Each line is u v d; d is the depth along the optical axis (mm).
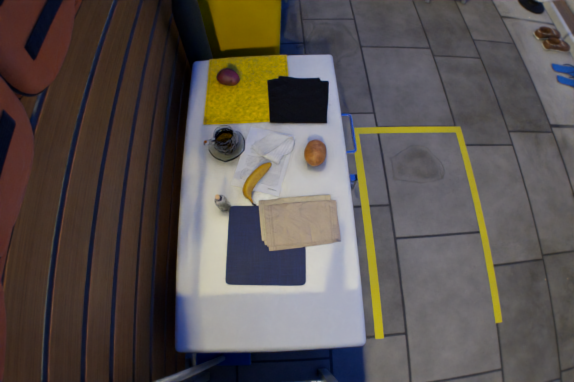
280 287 1063
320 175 1195
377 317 1542
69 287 634
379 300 1569
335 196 1167
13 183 380
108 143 845
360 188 1770
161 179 1251
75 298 651
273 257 1094
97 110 781
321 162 1163
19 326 472
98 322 733
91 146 754
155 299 1111
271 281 1067
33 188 542
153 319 1076
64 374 572
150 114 1146
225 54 1777
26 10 379
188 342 1004
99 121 792
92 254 742
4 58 356
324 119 1266
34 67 419
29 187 531
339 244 1108
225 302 1048
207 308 1041
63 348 584
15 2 352
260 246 1107
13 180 380
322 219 1129
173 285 1314
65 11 480
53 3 437
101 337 737
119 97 903
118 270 864
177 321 1028
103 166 821
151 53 1146
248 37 1667
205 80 1351
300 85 1328
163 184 1267
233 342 1004
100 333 735
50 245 584
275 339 1007
